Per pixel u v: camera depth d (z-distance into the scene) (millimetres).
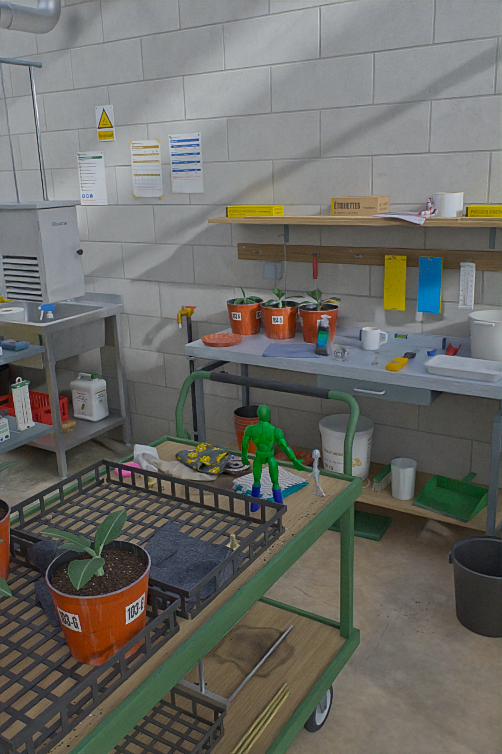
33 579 1504
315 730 2047
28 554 1544
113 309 3986
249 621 2130
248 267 3527
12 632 1332
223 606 1374
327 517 1739
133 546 1326
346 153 3089
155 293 3907
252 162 3355
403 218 2769
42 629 1341
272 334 3300
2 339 2902
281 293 3246
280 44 3120
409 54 2834
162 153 3626
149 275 3895
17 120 4128
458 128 2808
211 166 3486
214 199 3528
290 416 3633
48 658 1263
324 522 1727
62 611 1202
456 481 3010
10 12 3366
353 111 3022
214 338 3357
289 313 3252
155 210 3750
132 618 1226
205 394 3906
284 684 1855
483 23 2659
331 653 1978
